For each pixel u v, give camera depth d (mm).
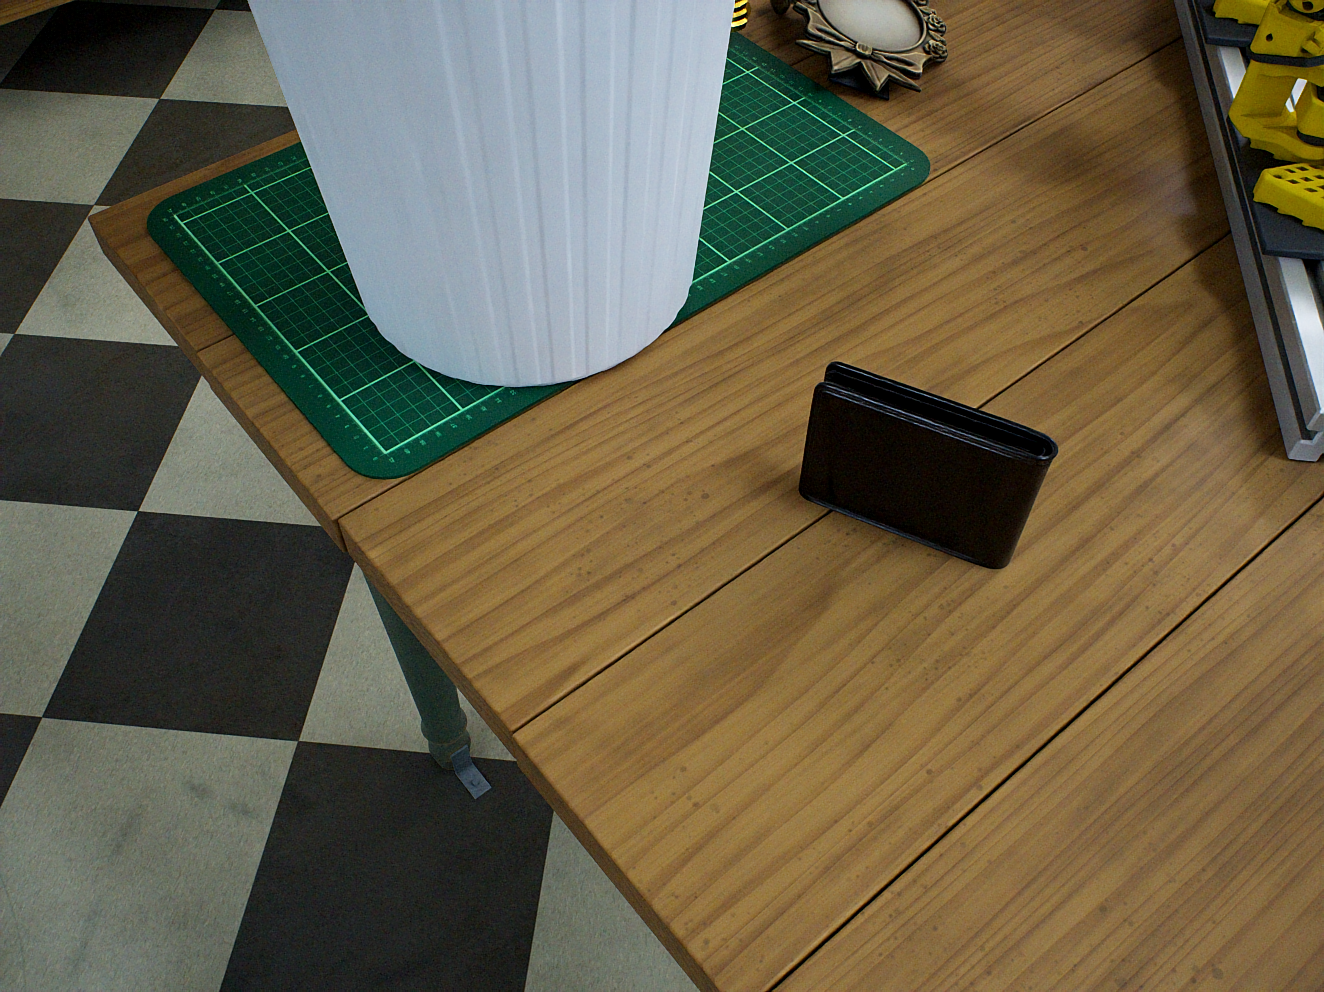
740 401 683
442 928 1251
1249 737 555
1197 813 532
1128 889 510
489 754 1374
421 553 616
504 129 529
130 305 1831
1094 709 563
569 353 663
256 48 2271
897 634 588
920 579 608
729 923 500
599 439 665
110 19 2329
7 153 2063
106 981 1215
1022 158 827
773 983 486
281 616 1487
